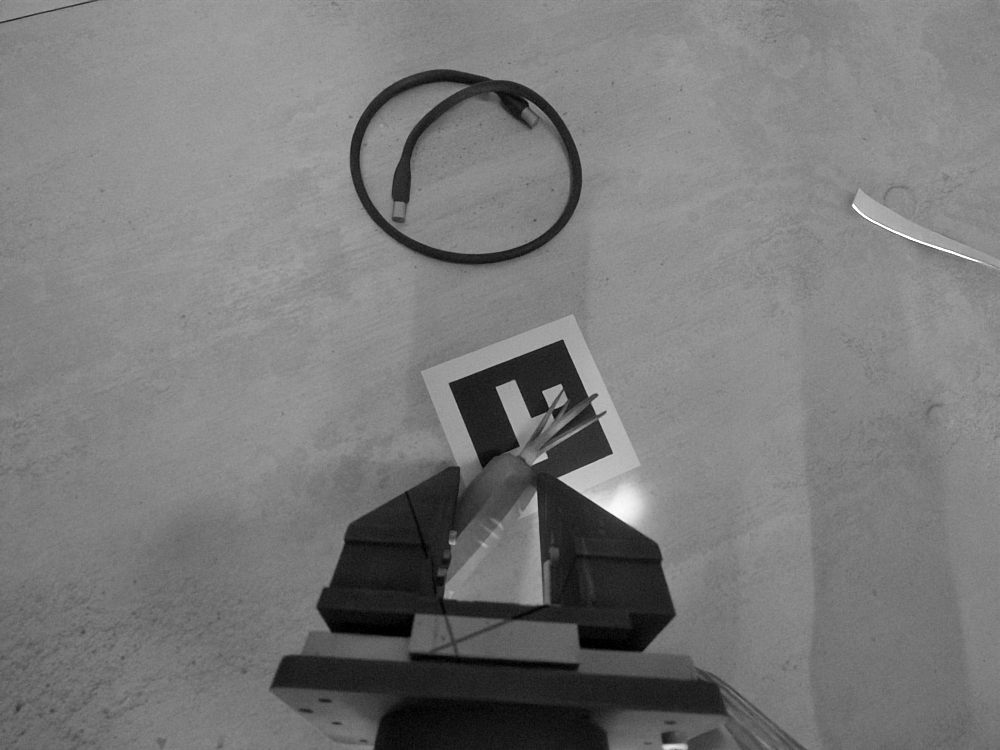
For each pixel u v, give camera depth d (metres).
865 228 0.263
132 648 0.191
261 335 0.219
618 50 0.268
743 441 0.233
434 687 0.083
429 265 0.233
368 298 0.227
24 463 0.199
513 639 0.091
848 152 0.271
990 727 0.219
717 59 0.274
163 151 0.230
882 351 0.249
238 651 0.194
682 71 0.270
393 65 0.252
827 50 0.283
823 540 0.227
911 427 0.243
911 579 0.228
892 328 0.253
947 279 0.262
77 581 0.193
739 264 0.251
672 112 0.264
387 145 0.243
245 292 0.222
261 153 0.235
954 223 0.269
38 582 0.192
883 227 0.263
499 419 0.222
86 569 0.194
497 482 0.189
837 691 0.215
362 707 0.091
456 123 0.249
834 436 0.238
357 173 0.232
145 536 0.199
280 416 0.213
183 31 0.243
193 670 0.191
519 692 0.083
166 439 0.206
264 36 0.248
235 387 0.213
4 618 0.188
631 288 0.242
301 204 0.232
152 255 0.221
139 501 0.201
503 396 0.225
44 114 0.228
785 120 0.271
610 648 0.104
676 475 0.226
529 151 0.251
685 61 0.271
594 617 0.095
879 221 0.262
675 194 0.255
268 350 0.218
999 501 0.240
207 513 0.203
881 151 0.274
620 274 0.243
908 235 0.262
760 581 0.221
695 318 0.242
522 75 0.259
